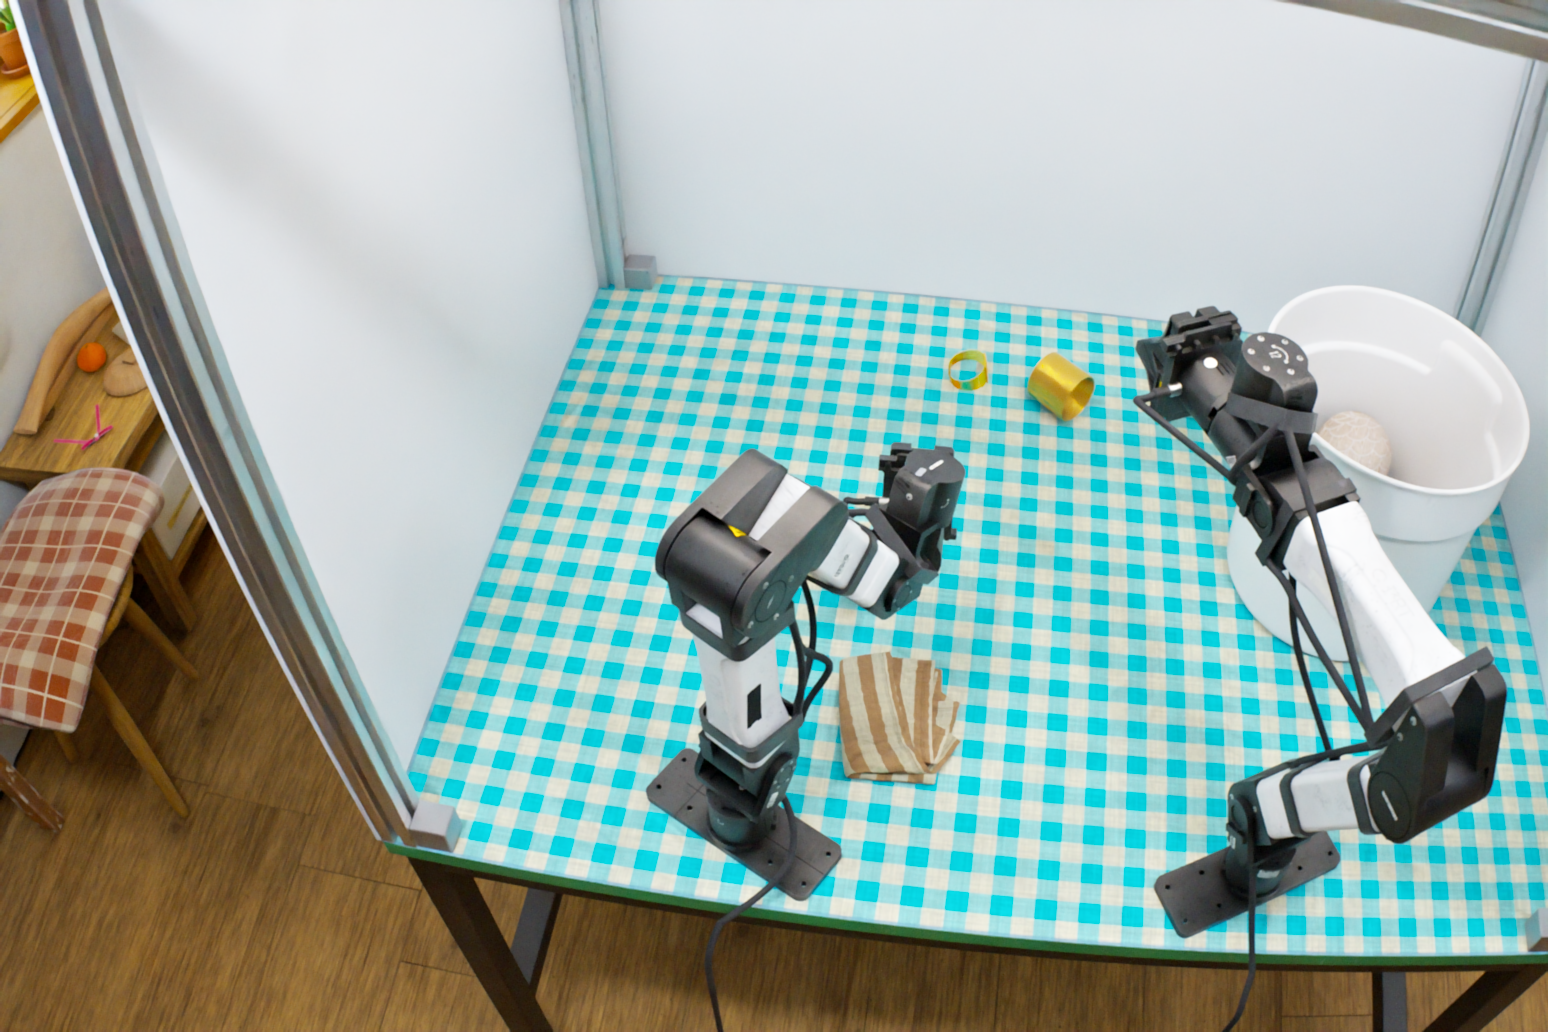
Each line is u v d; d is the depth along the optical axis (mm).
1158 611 1400
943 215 1685
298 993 1843
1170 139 1524
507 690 1372
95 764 2138
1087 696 1330
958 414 1625
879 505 1205
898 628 1404
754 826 1196
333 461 1083
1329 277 1617
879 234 1728
